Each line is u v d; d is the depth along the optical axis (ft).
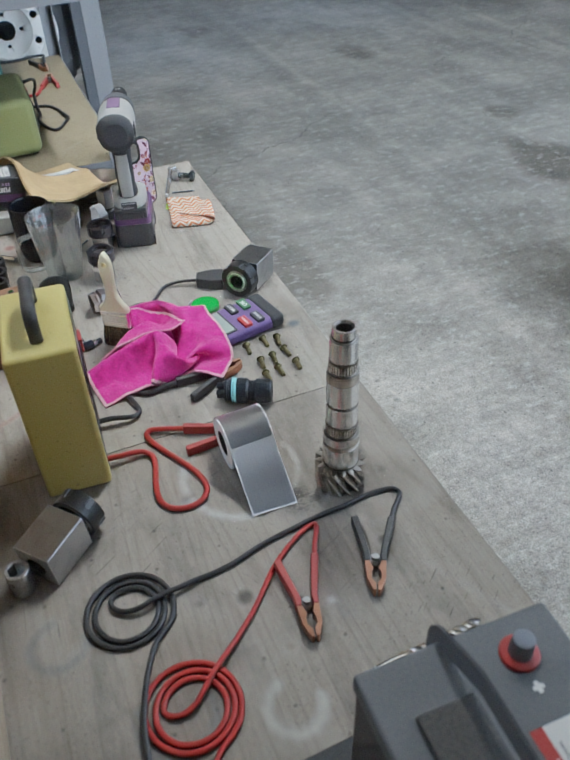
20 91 5.702
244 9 20.482
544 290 9.489
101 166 5.760
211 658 2.618
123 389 3.702
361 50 17.340
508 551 6.436
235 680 2.532
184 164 5.812
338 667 2.577
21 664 2.624
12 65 7.663
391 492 3.177
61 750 2.391
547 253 10.174
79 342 3.094
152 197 5.298
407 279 9.789
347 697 2.494
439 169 12.311
